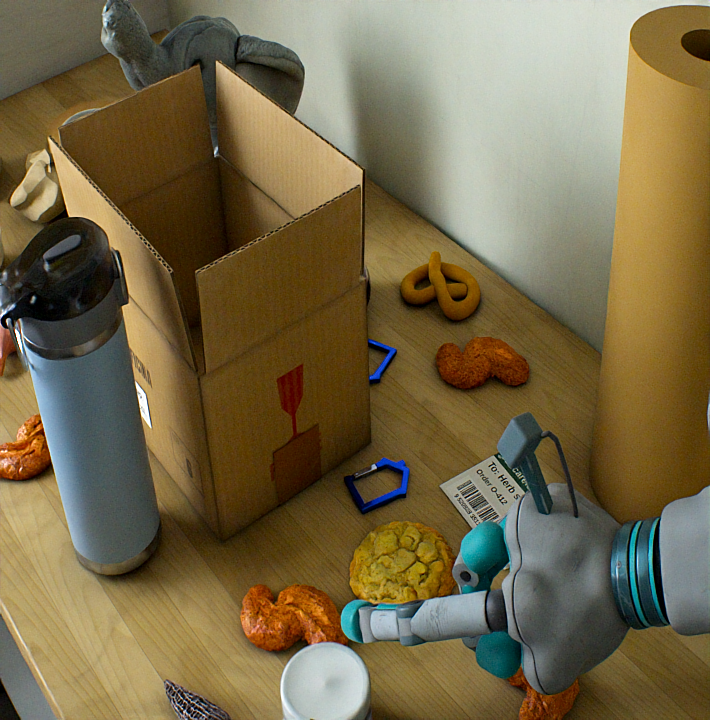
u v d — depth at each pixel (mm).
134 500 848
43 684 803
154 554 898
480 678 791
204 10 1567
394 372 1052
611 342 841
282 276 828
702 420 817
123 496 838
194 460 888
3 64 1523
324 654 749
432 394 1026
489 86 1093
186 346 808
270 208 994
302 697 723
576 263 1068
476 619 663
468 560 708
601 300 1053
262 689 794
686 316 770
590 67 964
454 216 1217
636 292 790
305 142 911
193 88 1015
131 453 831
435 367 1054
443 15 1117
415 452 971
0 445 985
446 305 1098
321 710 715
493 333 1086
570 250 1069
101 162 975
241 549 898
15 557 898
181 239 1060
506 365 1028
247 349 838
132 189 1003
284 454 908
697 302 762
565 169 1038
